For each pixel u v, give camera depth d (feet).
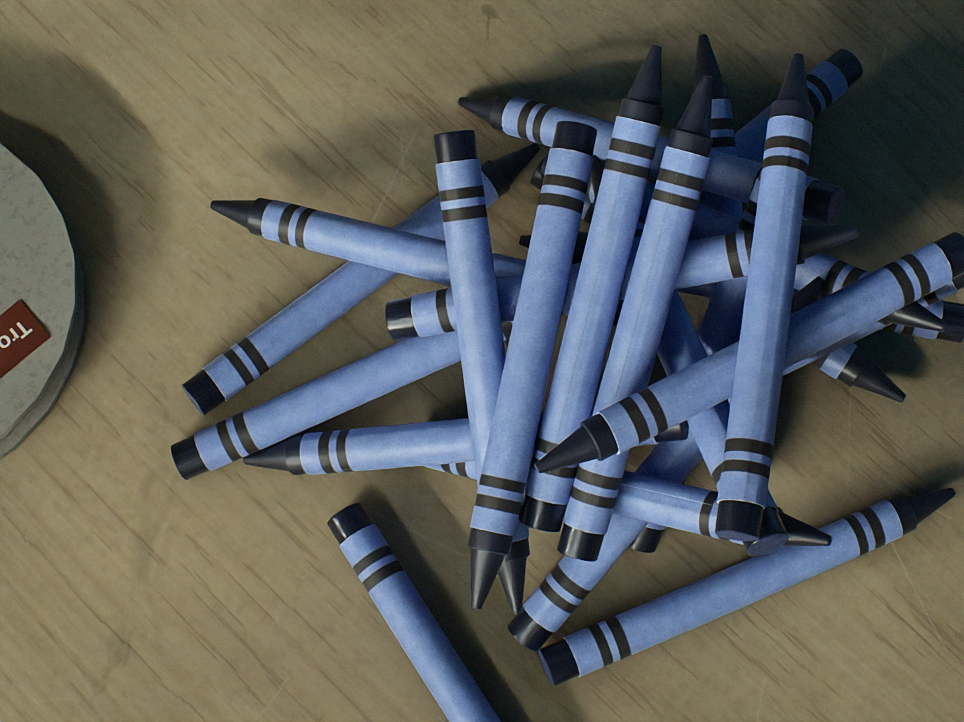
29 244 1.197
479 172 1.093
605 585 1.162
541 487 1.070
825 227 1.070
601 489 1.063
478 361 1.085
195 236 1.246
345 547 1.144
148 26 1.307
